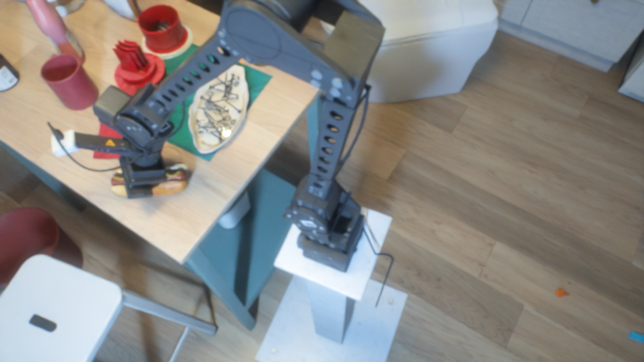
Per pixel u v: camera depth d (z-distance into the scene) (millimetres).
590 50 2068
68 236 1707
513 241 1783
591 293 1680
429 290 1699
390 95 2041
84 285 1075
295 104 1028
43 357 1000
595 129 2023
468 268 1736
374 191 1901
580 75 2170
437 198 1879
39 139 998
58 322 1035
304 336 1619
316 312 1294
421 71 1897
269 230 1570
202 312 1679
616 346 1591
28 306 1054
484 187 1898
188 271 1755
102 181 944
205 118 1006
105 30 1153
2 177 1975
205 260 1003
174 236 882
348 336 1615
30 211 1629
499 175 1924
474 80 2170
